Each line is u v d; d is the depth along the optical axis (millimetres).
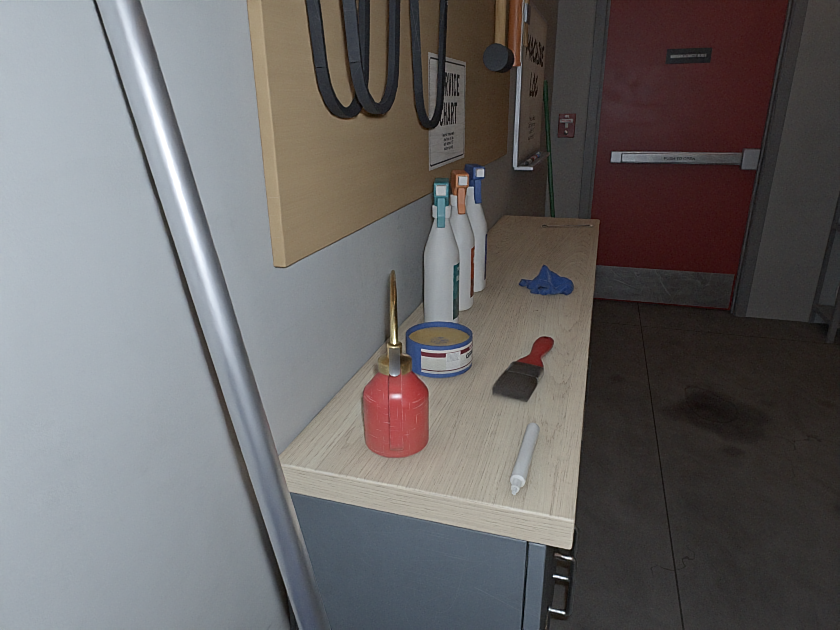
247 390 427
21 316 357
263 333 625
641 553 1725
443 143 1181
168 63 455
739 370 2885
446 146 1205
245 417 429
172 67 459
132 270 439
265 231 610
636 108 3462
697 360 3001
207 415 545
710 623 1492
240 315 581
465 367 866
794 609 1530
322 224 696
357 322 878
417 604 663
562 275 1354
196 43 483
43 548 387
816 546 1744
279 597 719
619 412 2508
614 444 2275
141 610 484
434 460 658
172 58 458
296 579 472
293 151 615
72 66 374
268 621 697
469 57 1326
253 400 430
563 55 3419
